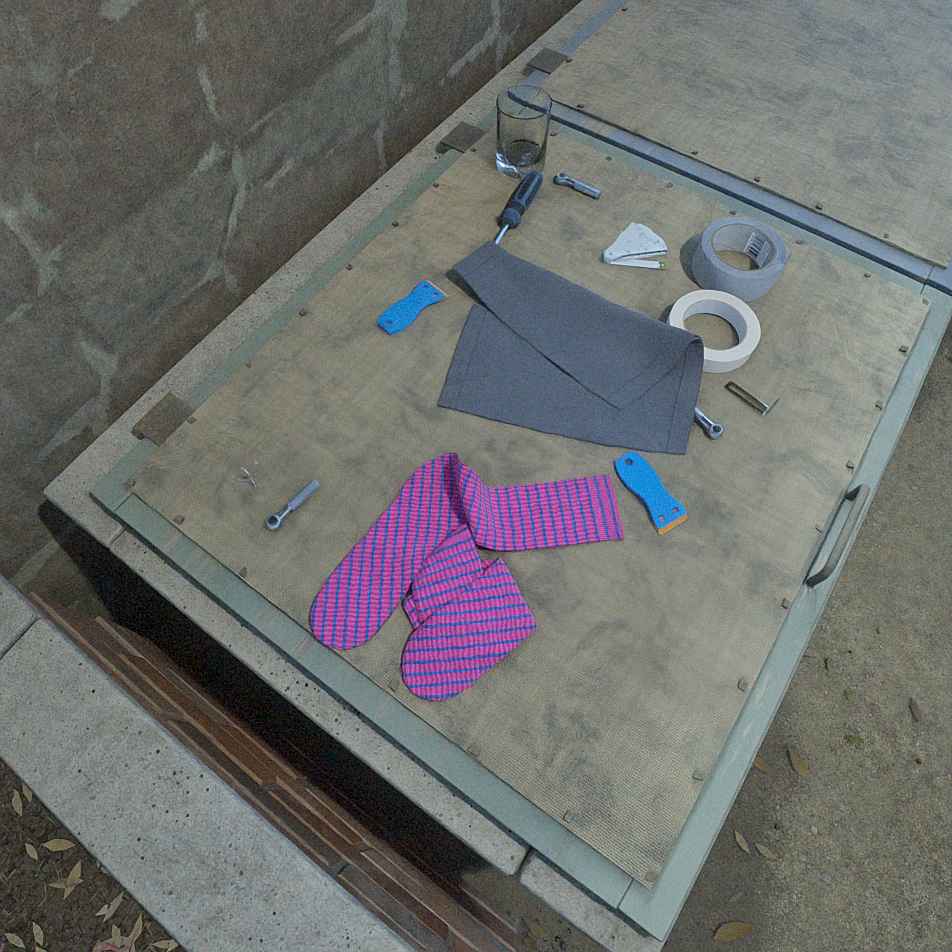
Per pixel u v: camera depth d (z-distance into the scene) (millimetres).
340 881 616
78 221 702
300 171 950
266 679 640
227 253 918
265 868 562
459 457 674
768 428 723
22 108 585
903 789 1129
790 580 644
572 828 547
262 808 670
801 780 1141
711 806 556
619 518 672
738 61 1038
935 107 983
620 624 627
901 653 1238
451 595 627
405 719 594
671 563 654
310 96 884
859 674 1223
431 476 697
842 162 924
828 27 1087
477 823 576
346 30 877
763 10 1110
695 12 1109
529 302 803
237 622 663
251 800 660
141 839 572
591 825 548
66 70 603
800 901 1057
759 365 762
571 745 577
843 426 723
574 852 543
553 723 586
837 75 1023
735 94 1000
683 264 836
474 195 898
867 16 1102
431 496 686
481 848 567
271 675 639
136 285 807
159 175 749
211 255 891
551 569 652
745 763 571
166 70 685
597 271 831
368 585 642
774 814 1118
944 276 828
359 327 796
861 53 1051
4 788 703
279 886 555
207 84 746
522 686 601
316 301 815
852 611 1279
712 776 567
